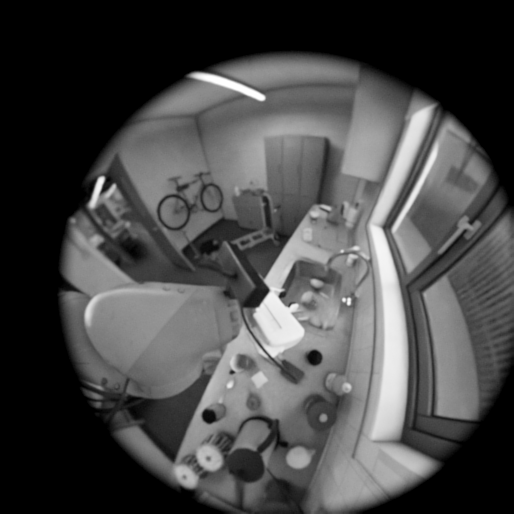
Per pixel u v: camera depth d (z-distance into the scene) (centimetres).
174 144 113.0
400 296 45.1
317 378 49.4
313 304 89.7
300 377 47.2
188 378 11.6
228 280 14.5
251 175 204.2
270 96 84.9
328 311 87.0
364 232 89.4
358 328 56.9
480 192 11.3
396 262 55.3
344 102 75.8
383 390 26.3
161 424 68.7
